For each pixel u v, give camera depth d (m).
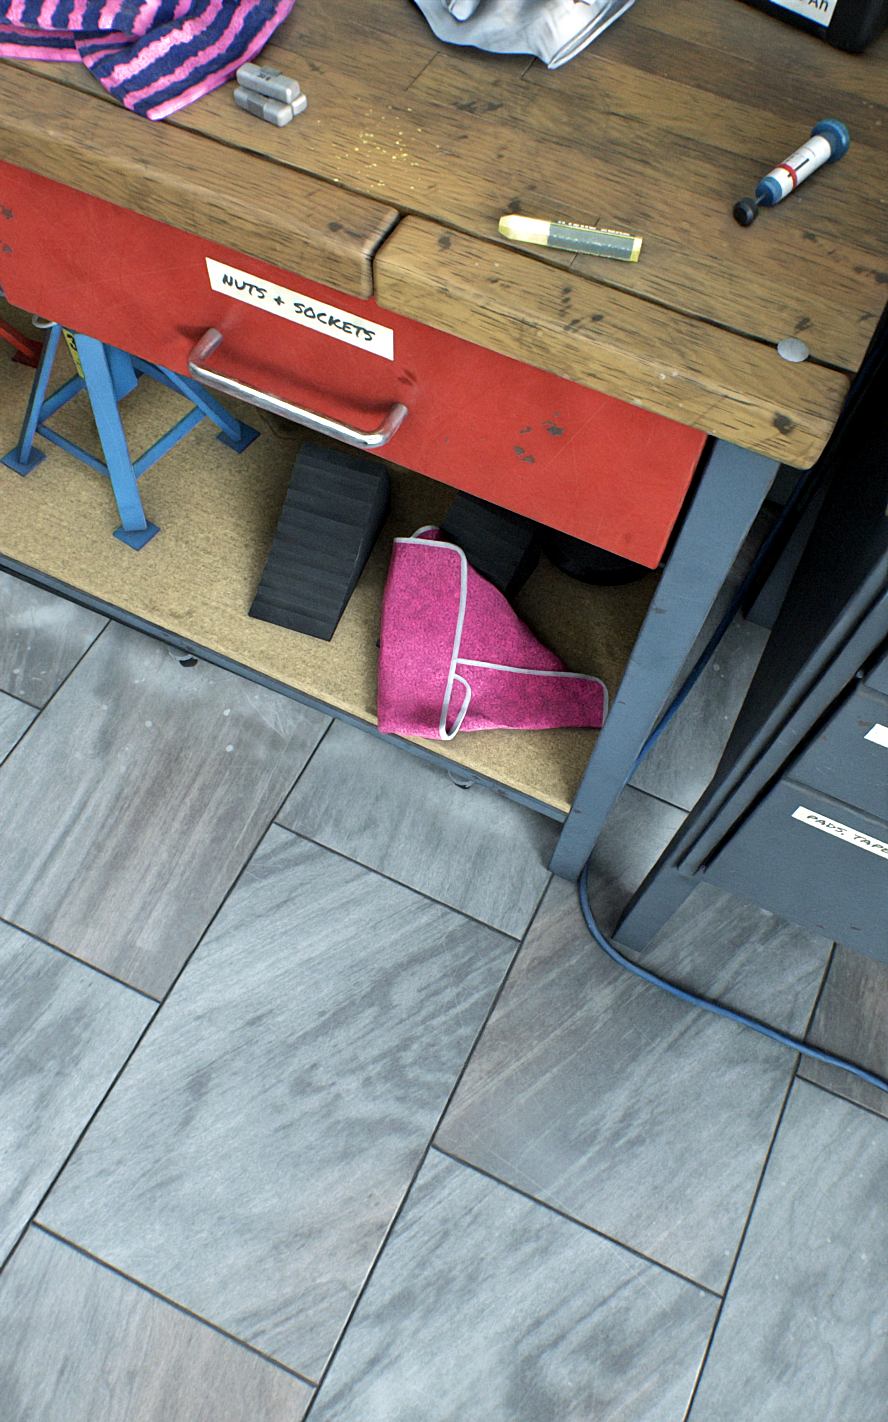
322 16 0.656
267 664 1.164
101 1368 1.039
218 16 0.629
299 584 1.187
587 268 0.564
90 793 1.313
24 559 1.223
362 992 1.218
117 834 1.290
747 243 0.579
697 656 1.447
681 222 0.584
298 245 0.576
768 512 1.353
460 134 0.610
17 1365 1.037
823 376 0.536
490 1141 1.151
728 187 0.600
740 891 0.964
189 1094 1.158
